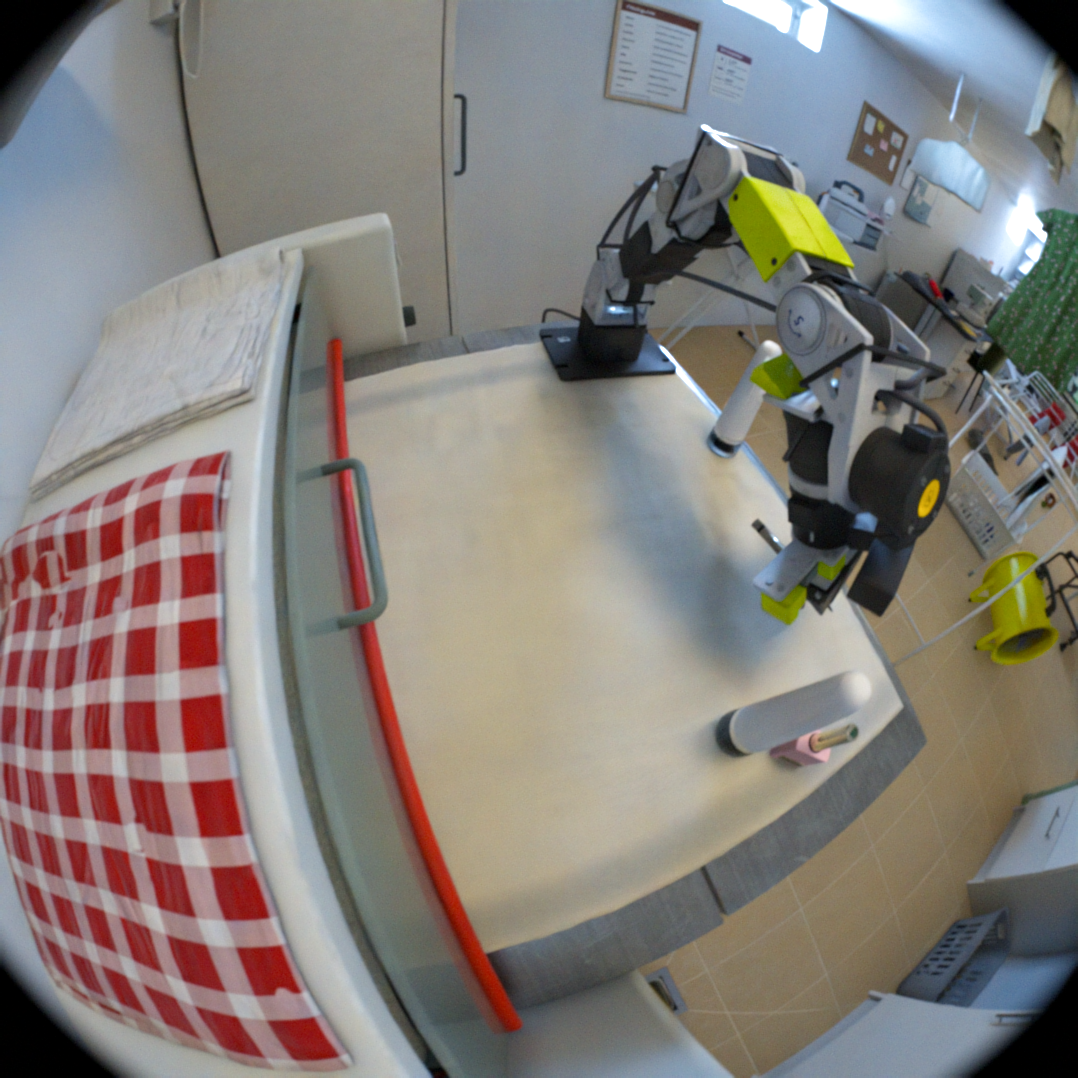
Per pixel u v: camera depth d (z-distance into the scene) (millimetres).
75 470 189
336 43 408
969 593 1390
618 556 414
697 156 238
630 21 780
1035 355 956
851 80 947
